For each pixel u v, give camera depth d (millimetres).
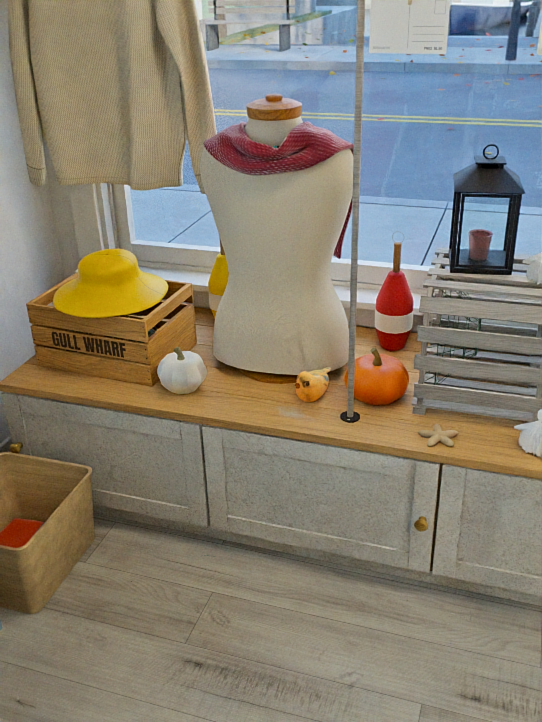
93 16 1987
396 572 2067
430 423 1913
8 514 2260
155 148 2089
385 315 2189
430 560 1960
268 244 1938
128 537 2237
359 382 1957
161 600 2015
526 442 1775
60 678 1805
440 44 1483
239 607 1987
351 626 1922
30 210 2485
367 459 1867
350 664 1819
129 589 2053
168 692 1763
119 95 2067
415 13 1472
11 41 2075
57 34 2030
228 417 1961
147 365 2082
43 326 2207
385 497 1912
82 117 2129
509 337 1780
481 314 1789
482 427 1890
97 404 2063
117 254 2126
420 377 1900
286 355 2055
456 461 1788
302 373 1983
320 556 2128
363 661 1826
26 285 2516
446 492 1837
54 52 2050
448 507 1856
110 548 2197
